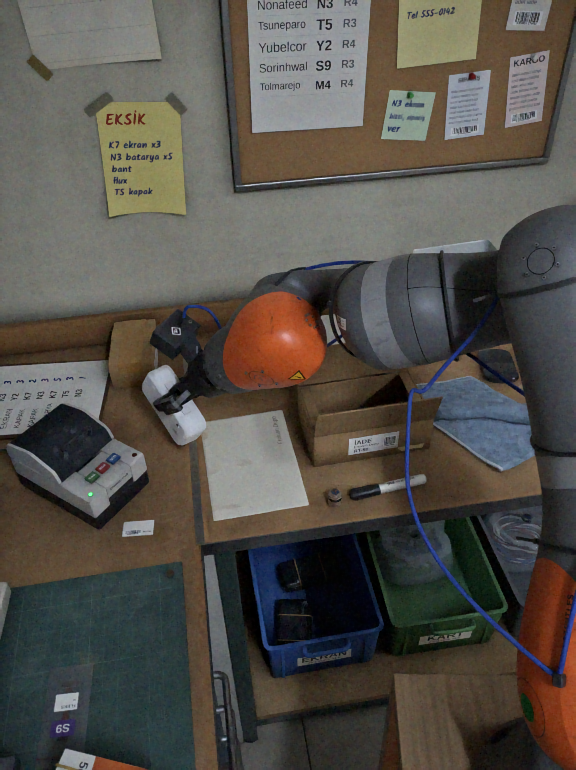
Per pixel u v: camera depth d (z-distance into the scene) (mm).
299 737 1659
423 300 753
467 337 775
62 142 1225
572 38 1234
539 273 625
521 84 1278
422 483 1149
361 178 1343
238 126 1244
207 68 1184
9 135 1203
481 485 1151
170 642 944
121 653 933
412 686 1043
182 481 1175
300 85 1213
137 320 1441
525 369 668
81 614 980
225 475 1182
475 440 1219
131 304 1464
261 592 1815
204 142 1266
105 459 1112
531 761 792
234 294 1490
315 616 1758
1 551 1072
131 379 1356
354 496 1121
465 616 1572
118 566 1046
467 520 1782
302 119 1252
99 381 1379
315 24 1153
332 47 1181
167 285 1449
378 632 1573
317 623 1742
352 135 1289
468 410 1239
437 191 1408
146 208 1329
